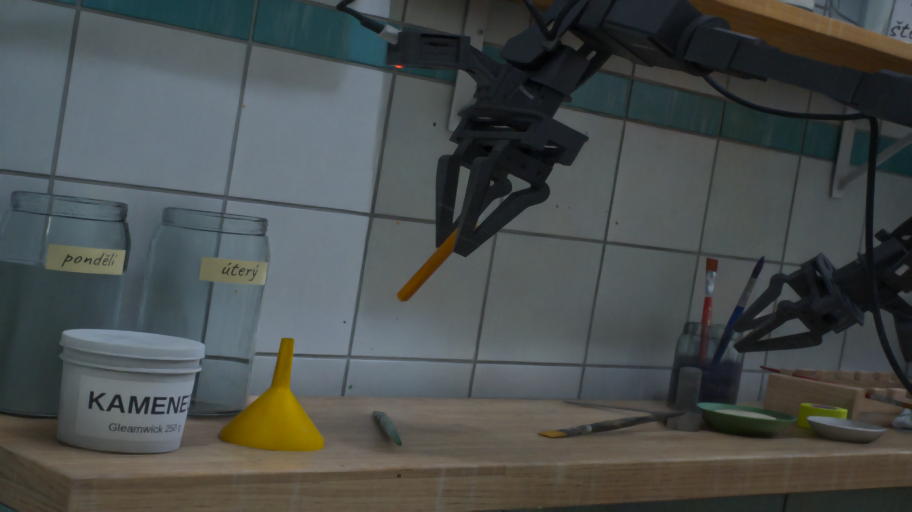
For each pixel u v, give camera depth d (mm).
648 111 1460
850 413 1442
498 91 946
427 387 1314
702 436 1254
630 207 1461
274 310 1193
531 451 1050
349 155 1223
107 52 1067
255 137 1160
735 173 1563
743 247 1588
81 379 852
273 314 1193
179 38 1105
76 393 855
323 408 1154
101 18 1061
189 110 1118
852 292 1295
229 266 1025
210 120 1131
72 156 1060
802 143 1636
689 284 1536
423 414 1188
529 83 957
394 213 1263
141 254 1107
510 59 964
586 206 1419
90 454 839
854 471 1260
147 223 1107
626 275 1470
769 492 1182
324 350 1232
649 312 1500
